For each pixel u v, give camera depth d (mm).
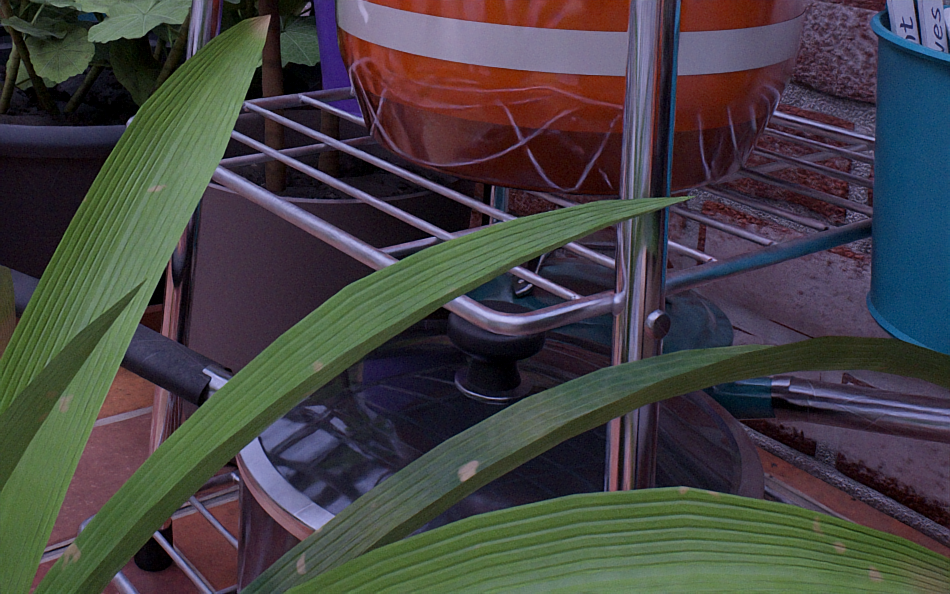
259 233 691
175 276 614
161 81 903
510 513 239
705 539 233
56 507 291
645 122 364
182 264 613
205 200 707
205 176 342
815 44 733
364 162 840
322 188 782
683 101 451
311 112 868
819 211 740
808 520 233
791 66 488
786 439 770
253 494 452
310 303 695
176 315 618
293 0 932
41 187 839
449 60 462
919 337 411
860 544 231
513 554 237
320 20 695
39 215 849
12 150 820
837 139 582
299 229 684
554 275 672
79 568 264
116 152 337
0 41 1163
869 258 715
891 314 422
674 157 464
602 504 237
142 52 948
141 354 561
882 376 715
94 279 322
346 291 259
